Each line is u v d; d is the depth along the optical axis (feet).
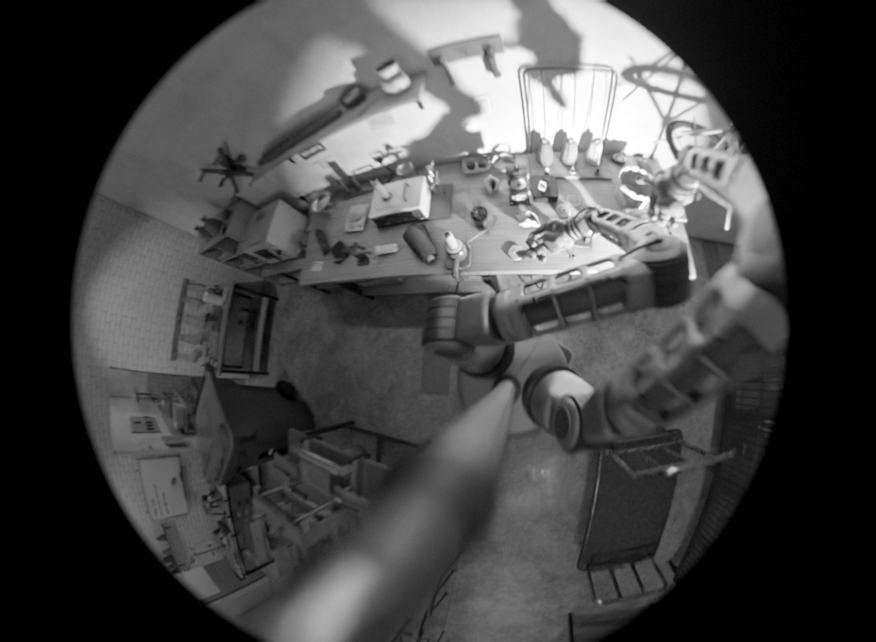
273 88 2.195
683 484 3.219
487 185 3.548
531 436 5.195
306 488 3.807
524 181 2.973
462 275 3.601
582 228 2.229
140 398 8.796
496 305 1.483
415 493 0.246
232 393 5.455
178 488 5.060
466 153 3.821
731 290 0.396
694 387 0.601
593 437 1.123
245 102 2.281
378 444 6.023
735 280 0.380
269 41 1.388
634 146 2.599
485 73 2.184
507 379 2.193
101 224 2.760
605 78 1.565
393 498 0.233
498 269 3.397
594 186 3.025
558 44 1.480
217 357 6.924
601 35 1.115
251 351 8.867
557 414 1.523
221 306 7.391
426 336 1.794
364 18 1.395
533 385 2.032
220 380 5.409
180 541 4.046
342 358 7.587
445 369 6.302
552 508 4.555
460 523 0.232
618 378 1.049
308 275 4.874
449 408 6.066
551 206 3.251
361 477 3.985
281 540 7.423
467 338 1.633
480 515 0.248
